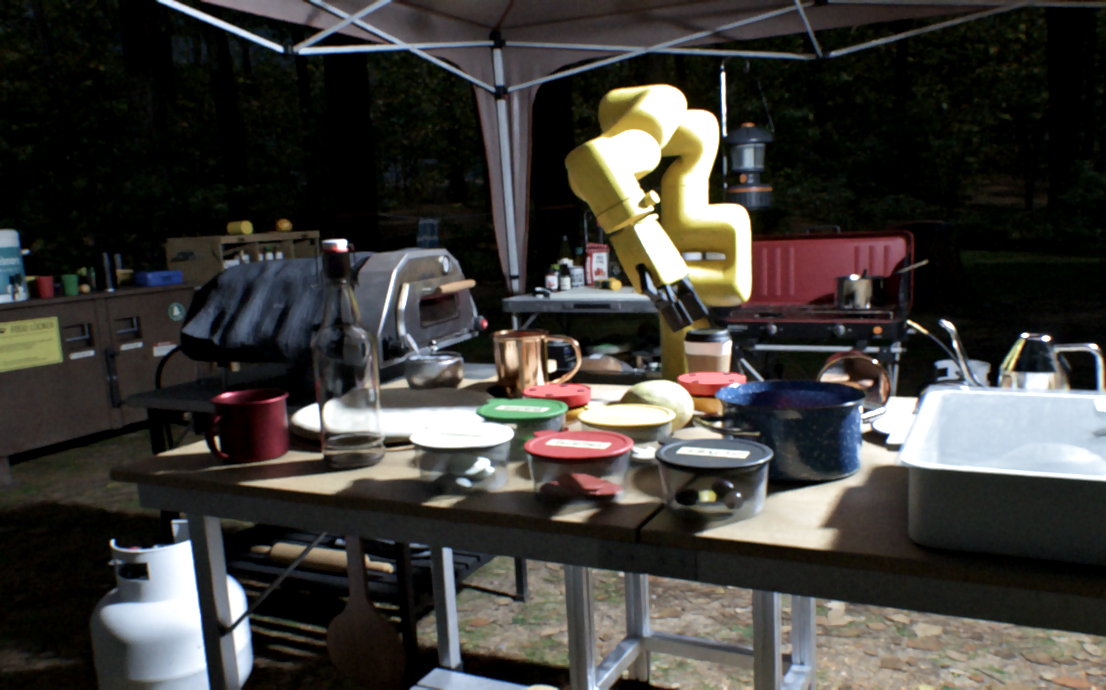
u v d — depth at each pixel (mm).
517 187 4608
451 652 1621
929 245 9153
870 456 1000
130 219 9592
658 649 2049
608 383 4257
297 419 1210
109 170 20640
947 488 713
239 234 5546
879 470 948
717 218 1681
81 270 4929
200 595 1137
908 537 758
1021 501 692
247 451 1088
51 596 2784
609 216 1299
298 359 2098
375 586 2192
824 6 3851
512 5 4216
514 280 4663
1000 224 17078
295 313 2112
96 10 36779
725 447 864
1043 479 677
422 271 2200
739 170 3582
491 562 2894
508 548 895
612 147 1306
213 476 1043
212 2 2930
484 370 2460
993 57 43964
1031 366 1079
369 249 7312
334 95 7091
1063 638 2234
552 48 4390
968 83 40779
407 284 2086
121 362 4482
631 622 2066
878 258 3380
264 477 1029
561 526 841
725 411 956
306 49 3252
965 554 716
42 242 9665
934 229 9100
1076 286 10229
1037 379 1075
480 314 10197
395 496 935
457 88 45416
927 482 720
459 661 1644
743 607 2487
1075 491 675
